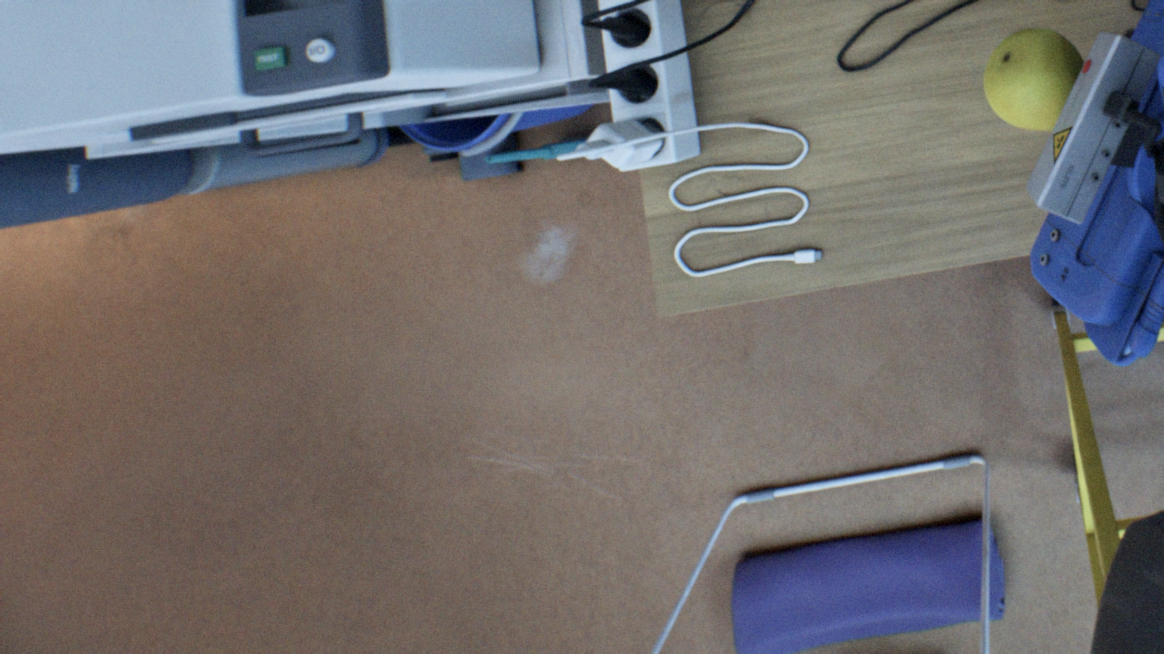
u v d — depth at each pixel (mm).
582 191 1251
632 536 1206
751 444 1217
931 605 1124
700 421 1220
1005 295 1236
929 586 1137
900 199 522
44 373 1228
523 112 1024
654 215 521
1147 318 245
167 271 1241
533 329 1233
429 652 1192
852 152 524
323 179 1253
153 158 772
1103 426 1219
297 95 401
